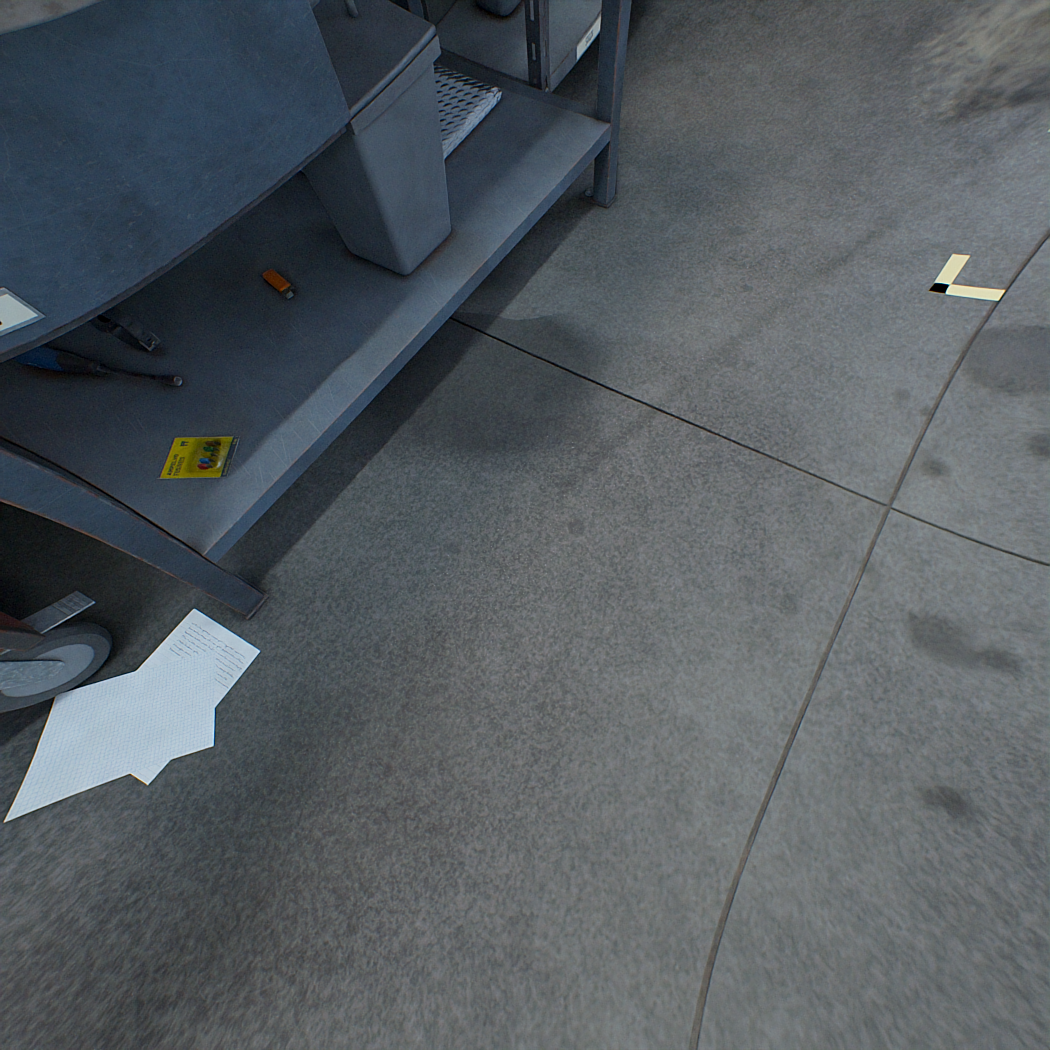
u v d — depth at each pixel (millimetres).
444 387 1098
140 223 535
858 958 670
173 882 747
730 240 1233
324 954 699
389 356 908
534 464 1001
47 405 897
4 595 950
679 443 1000
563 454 1007
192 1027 693
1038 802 731
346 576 923
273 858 745
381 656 857
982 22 1405
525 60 1339
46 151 489
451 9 1431
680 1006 656
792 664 810
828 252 1192
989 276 1117
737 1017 653
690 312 1144
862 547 885
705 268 1199
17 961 742
